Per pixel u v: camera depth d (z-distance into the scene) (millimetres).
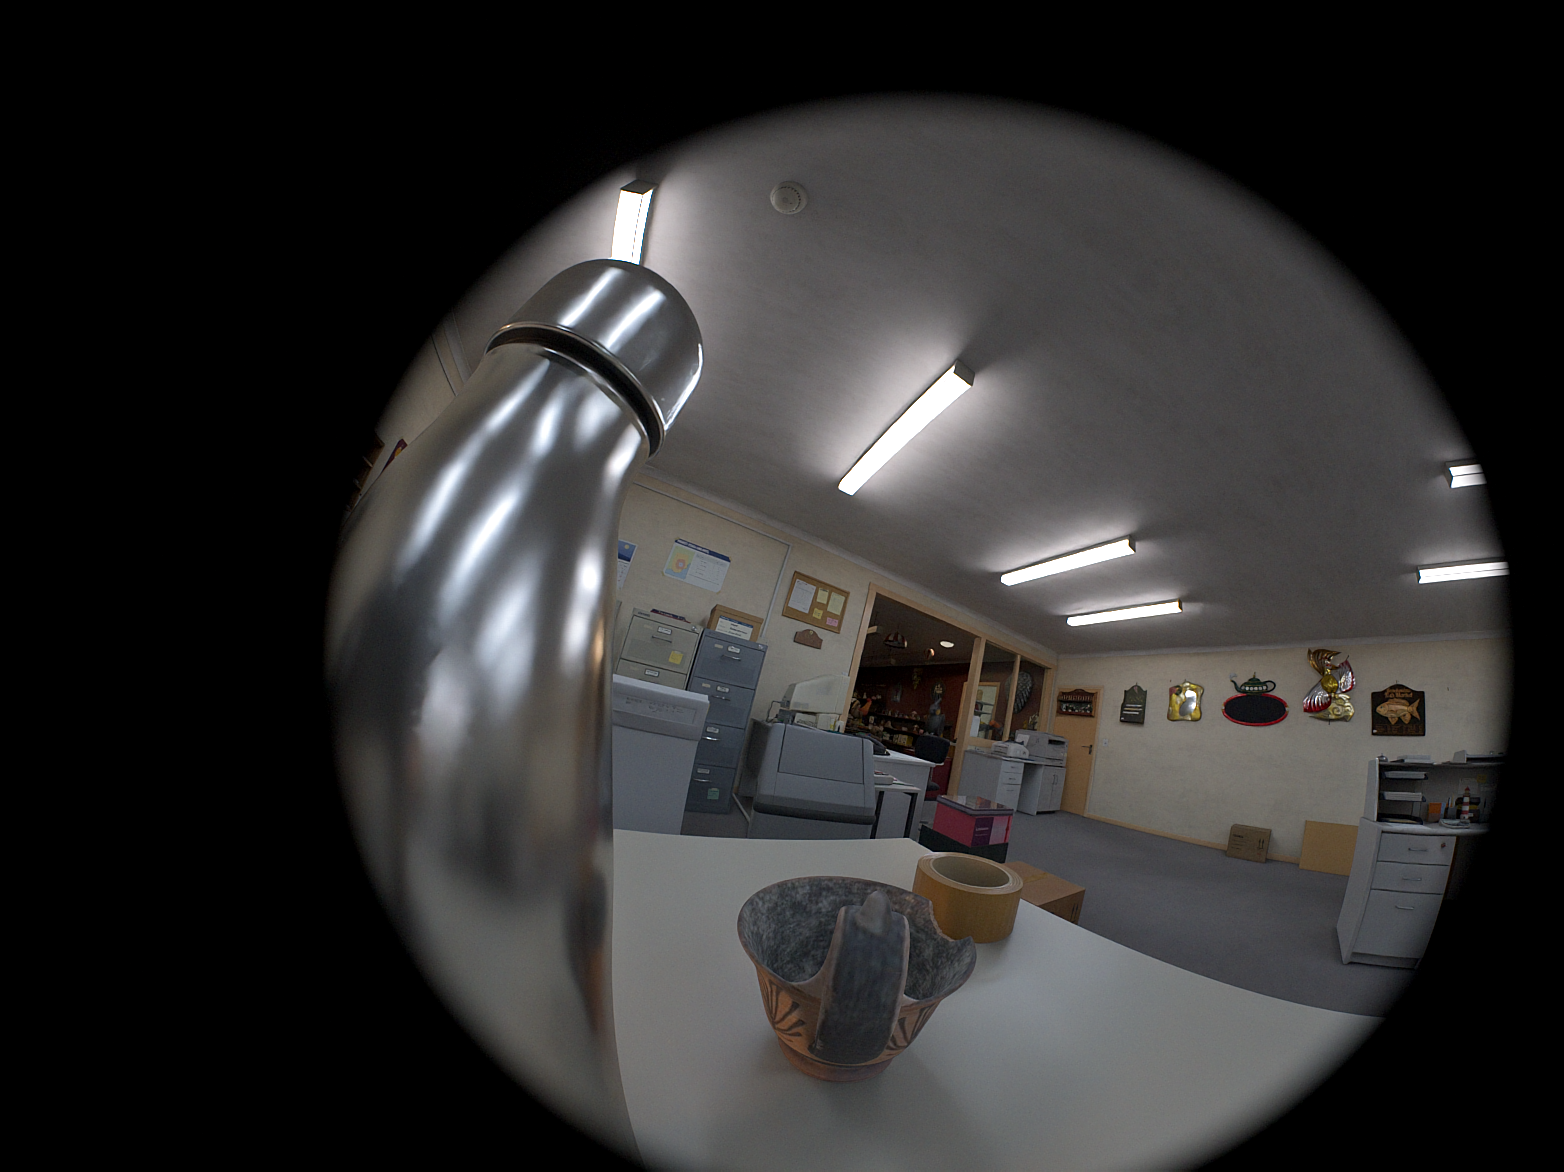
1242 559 2347
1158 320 1011
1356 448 1098
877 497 2681
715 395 1799
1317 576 2187
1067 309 1089
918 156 591
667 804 936
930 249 948
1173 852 3281
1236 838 3155
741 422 2025
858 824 1024
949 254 959
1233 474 1639
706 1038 121
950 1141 87
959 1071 131
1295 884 2155
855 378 1630
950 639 6475
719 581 2991
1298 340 808
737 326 1338
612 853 52
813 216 828
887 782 1651
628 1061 88
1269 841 3072
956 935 270
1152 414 1467
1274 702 3476
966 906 275
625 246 769
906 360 1487
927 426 1899
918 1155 78
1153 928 1583
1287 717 3333
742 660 2523
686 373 55
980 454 2045
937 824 1983
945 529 2969
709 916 229
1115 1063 133
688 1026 124
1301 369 916
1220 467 1629
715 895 261
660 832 917
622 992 128
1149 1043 146
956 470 2230
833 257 1005
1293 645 3426
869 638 7600
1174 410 1401
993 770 4222
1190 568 2683
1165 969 231
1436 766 1005
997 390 1573
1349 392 871
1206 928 1548
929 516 2820
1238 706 3800
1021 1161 75
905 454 2162
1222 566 2518
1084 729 5425
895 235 903
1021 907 351
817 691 2772
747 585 3142
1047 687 5955
